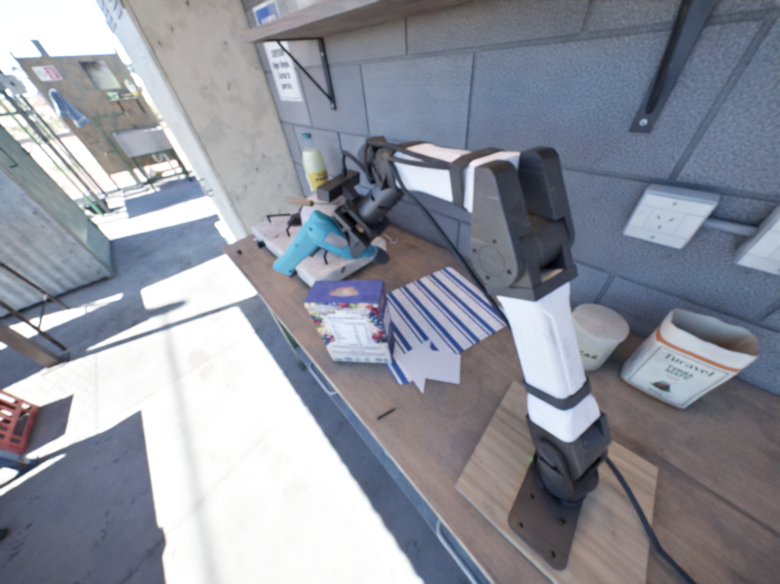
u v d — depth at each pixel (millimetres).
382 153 409
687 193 409
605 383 509
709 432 435
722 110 365
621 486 382
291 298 775
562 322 277
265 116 1283
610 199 504
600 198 514
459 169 267
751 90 342
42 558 1036
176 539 1042
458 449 445
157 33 951
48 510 1152
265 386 1511
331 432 1292
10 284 2109
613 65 416
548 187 254
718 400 471
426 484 412
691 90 375
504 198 233
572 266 272
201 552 1007
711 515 363
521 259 244
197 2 985
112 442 1347
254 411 1405
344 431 1290
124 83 4026
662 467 406
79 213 2728
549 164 253
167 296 2227
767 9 312
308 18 542
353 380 557
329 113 1011
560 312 275
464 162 269
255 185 1382
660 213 427
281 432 1312
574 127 489
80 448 1338
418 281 780
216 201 1639
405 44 650
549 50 462
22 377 1708
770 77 328
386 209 514
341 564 951
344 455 1211
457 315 666
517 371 542
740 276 431
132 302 2204
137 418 1432
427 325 650
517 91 526
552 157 254
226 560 984
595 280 598
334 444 1250
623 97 425
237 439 1305
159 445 1315
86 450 1328
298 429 1316
